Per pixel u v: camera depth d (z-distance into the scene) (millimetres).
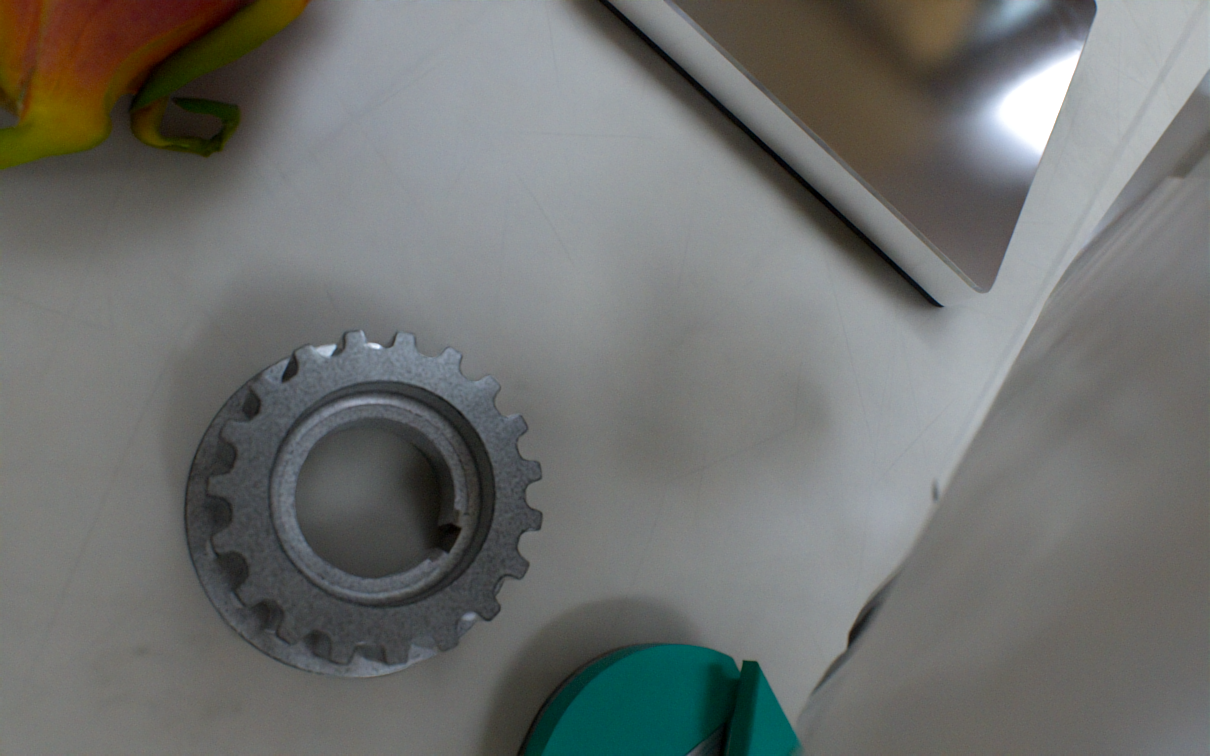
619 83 208
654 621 179
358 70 179
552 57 201
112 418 144
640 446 187
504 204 187
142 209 154
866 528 208
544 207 191
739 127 220
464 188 183
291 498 143
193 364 152
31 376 141
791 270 218
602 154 201
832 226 228
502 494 150
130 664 137
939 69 237
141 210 154
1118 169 293
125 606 139
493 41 195
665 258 202
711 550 188
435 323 173
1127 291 73
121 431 145
